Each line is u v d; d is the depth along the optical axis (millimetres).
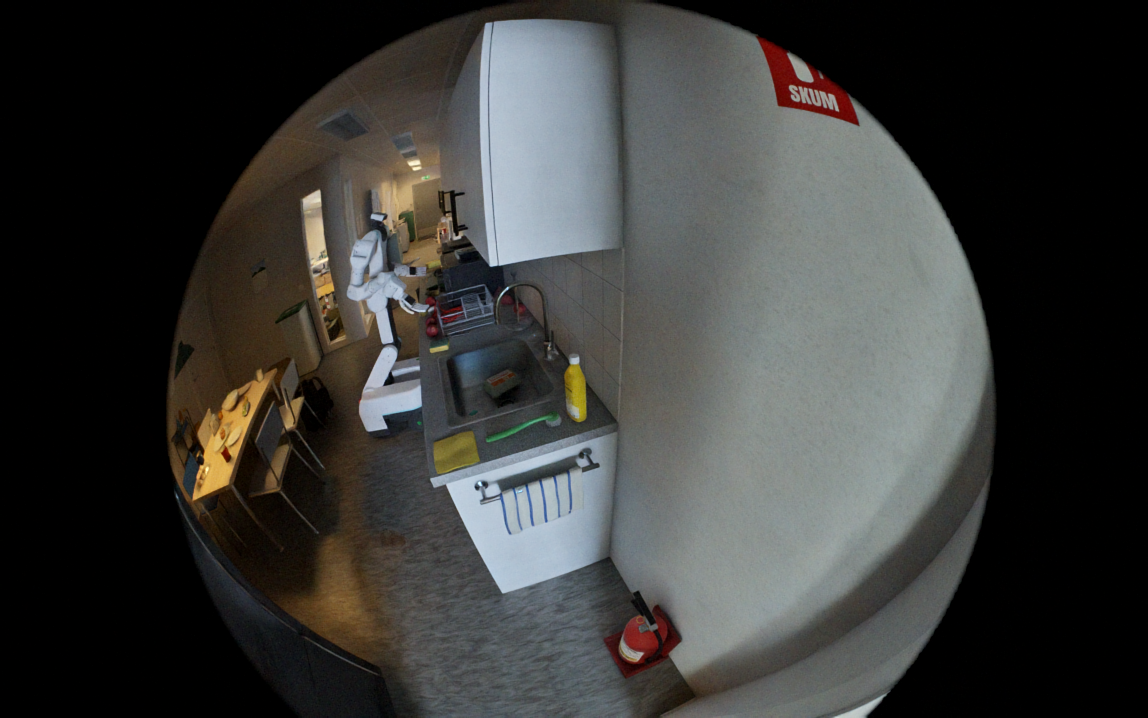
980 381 123
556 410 1231
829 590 433
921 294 204
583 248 787
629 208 737
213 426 1363
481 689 1152
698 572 907
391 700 987
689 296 660
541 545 1437
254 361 3124
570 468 1132
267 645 393
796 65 134
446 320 1874
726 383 635
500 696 1132
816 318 394
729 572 755
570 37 377
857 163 200
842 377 377
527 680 1214
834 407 403
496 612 1500
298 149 1196
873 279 274
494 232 684
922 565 226
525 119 531
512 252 728
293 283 2973
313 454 2096
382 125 1958
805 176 298
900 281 232
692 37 248
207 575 245
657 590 1243
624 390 1076
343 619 1308
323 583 1459
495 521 1229
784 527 551
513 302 1952
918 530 249
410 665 1192
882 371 304
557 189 671
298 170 1858
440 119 2616
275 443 1512
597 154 643
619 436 1212
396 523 1886
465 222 1038
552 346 1389
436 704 1039
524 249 734
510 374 1593
